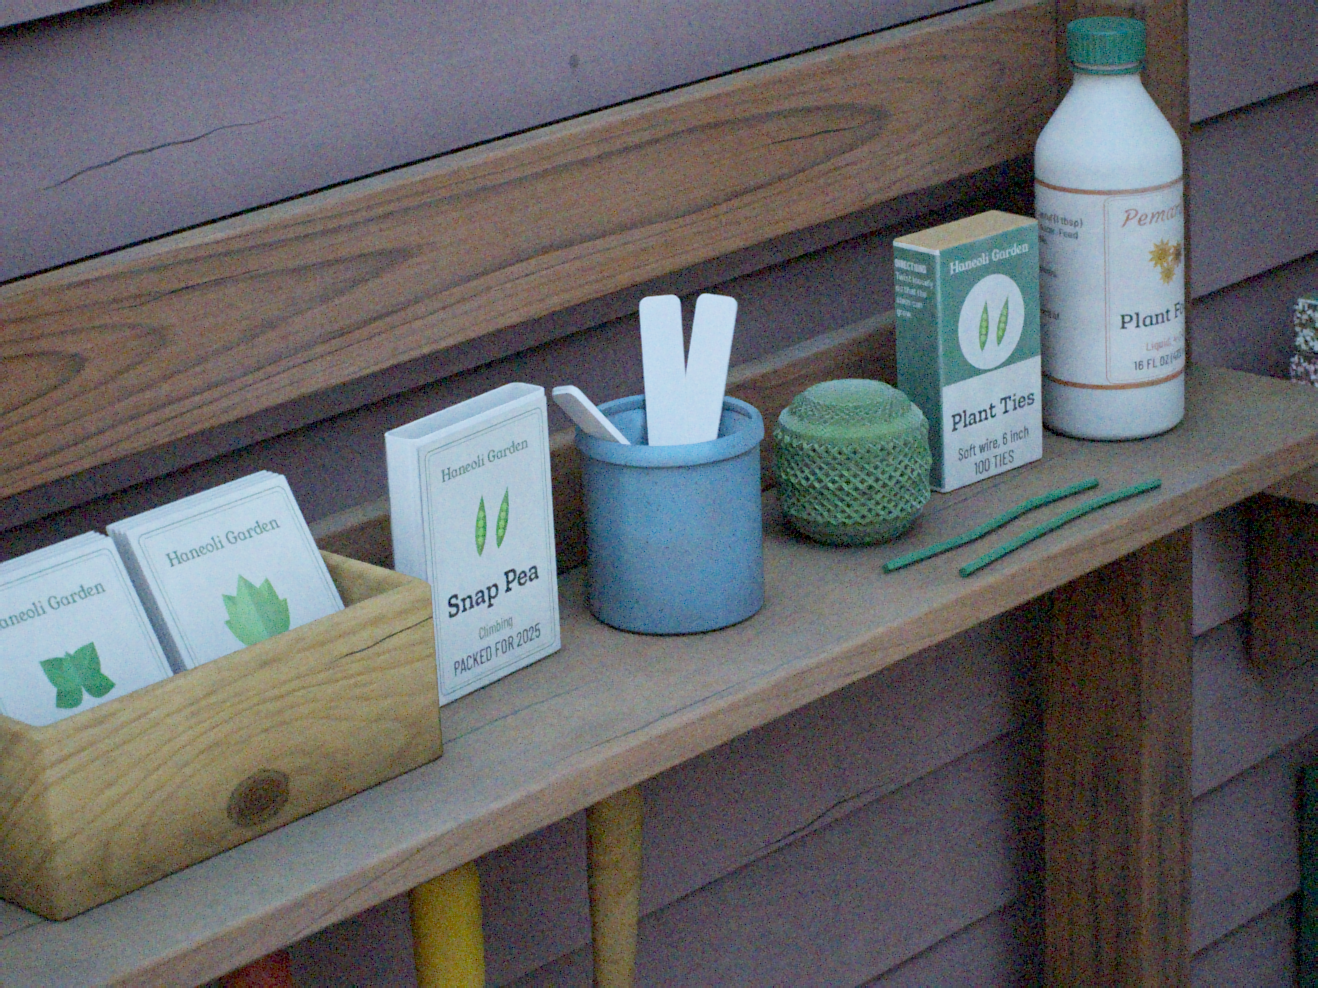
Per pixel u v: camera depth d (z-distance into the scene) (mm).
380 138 1658
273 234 1549
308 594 1510
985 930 2130
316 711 1463
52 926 1384
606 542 1636
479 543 1572
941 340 1774
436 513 1547
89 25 1540
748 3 1824
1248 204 2180
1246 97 2150
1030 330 1815
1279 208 2203
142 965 1352
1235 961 2335
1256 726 2287
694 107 1725
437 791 1489
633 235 1711
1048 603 2027
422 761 1512
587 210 1685
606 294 1706
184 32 1576
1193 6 2109
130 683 1443
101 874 1396
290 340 1568
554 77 1733
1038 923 2165
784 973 1987
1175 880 2055
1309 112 2222
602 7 1753
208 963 1375
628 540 1627
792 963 1991
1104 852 2047
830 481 1712
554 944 1843
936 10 1925
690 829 1908
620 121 1691
